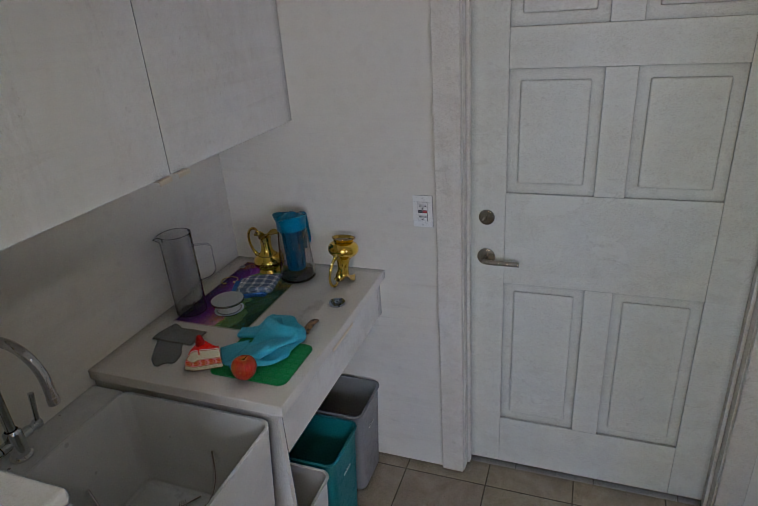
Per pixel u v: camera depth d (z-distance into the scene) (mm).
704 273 1785
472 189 1927
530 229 1917
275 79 1832
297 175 2044
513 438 2313
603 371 2062
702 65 1566
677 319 1881
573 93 1699
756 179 1627
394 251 2040
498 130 1815
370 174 1944
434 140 1801
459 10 1619
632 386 2040
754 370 1763
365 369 2320
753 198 1650
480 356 2200
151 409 1580
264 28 1747
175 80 1393
